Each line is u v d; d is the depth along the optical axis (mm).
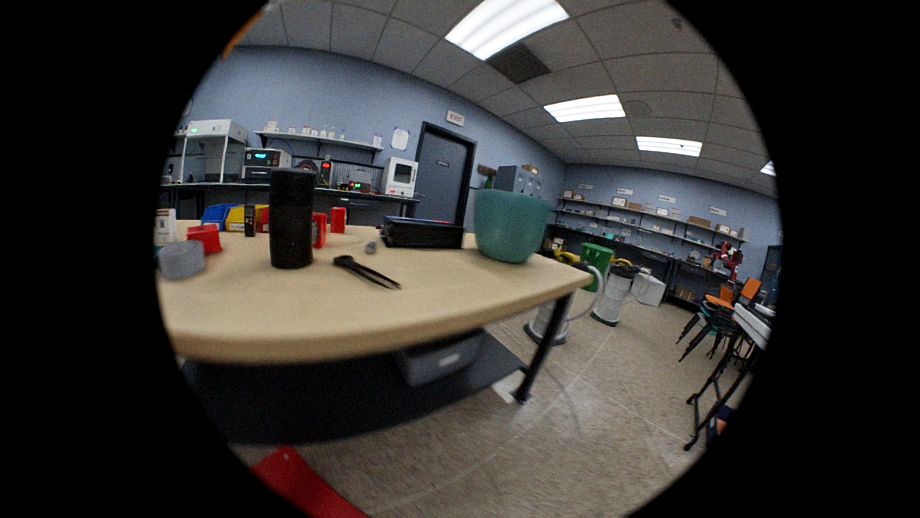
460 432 619
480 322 338
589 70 1391
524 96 2341
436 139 2800
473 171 3250
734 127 679
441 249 689
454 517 247
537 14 889
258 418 243
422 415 516
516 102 2566
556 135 3387
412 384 616
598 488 292
